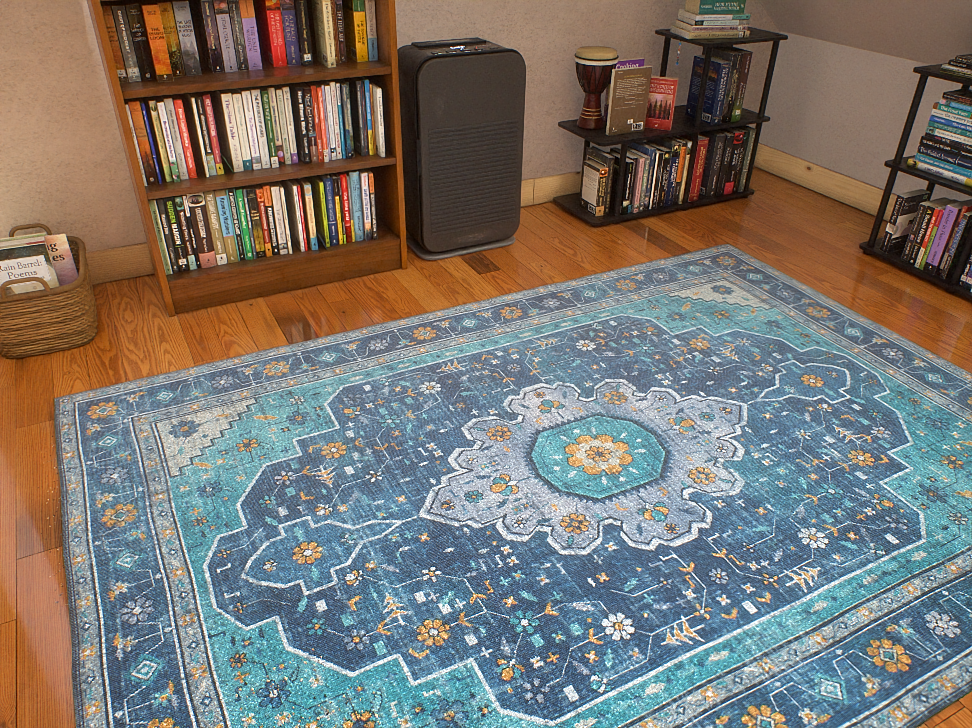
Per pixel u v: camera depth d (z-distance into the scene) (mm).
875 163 2881
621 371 1970
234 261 2239
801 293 2348
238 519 1502
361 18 2111
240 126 2080
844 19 2709
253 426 1752
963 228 2306
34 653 1249
